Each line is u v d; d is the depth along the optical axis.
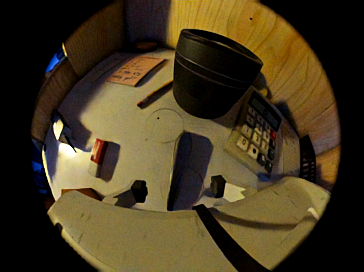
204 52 0.052
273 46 0.087
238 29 0.106
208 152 0.146
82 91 0.150
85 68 0.154
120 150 0.127
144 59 0.200
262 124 0.155
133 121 0.145
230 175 0.139
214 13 0.084
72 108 0.129
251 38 0.111
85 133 0.121
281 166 0.162
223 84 0.073
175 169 0.131
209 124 0.162
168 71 0.197
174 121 0.155
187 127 0.154
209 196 0.125
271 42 0.080
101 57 0.191
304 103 0.129
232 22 0.093
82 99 0.142
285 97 0.185
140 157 0.129
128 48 0.206
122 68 0.179
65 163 0.089
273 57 0.117
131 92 0.163
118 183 0.111
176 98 0.127
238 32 0.116
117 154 0.124
